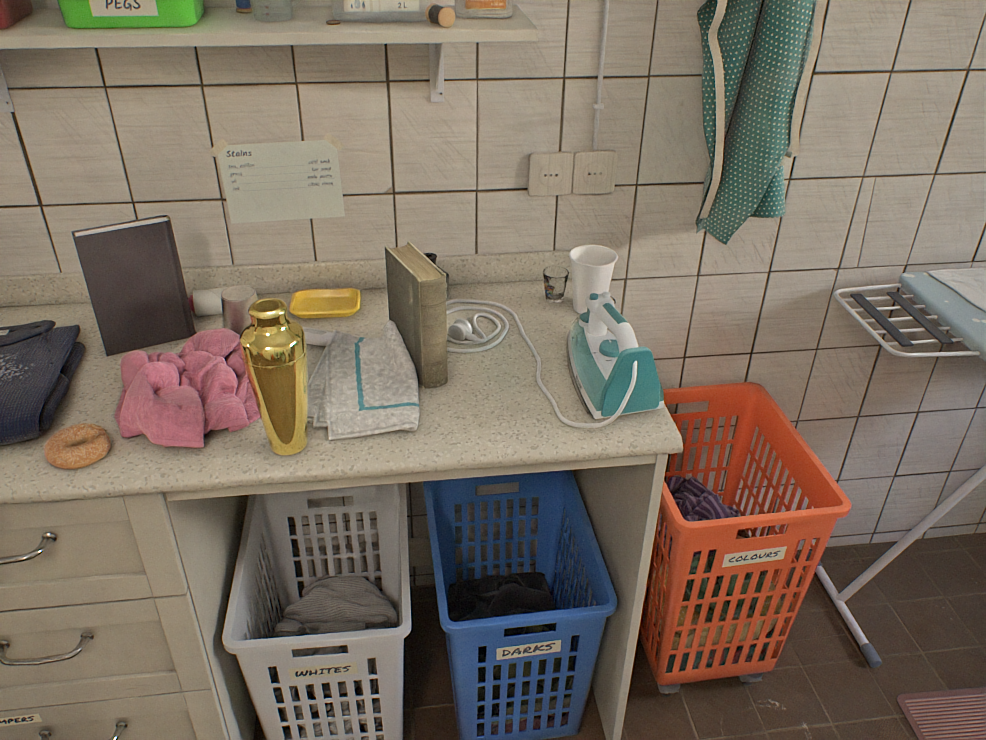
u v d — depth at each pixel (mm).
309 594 1911
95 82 1395
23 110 1403
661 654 1767
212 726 1518
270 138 1485
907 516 2273
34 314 1550
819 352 1920
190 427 1206
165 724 1510
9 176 1459
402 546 1676
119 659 1401
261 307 1109
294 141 1493
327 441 1251
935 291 1704
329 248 1615
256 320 1099
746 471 2097
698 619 1700
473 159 1556
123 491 1173
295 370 1136
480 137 1535
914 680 1949
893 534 2305
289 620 1854
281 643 1476
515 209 1623
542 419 1306
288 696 1590
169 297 1436
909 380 2004
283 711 1667
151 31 1196
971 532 2348
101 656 1391
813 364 1937
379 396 1322
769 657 1823
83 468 1191
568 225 1657
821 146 1638
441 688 1911
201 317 1551
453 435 1268
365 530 1900
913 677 1956
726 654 1800
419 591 2149
